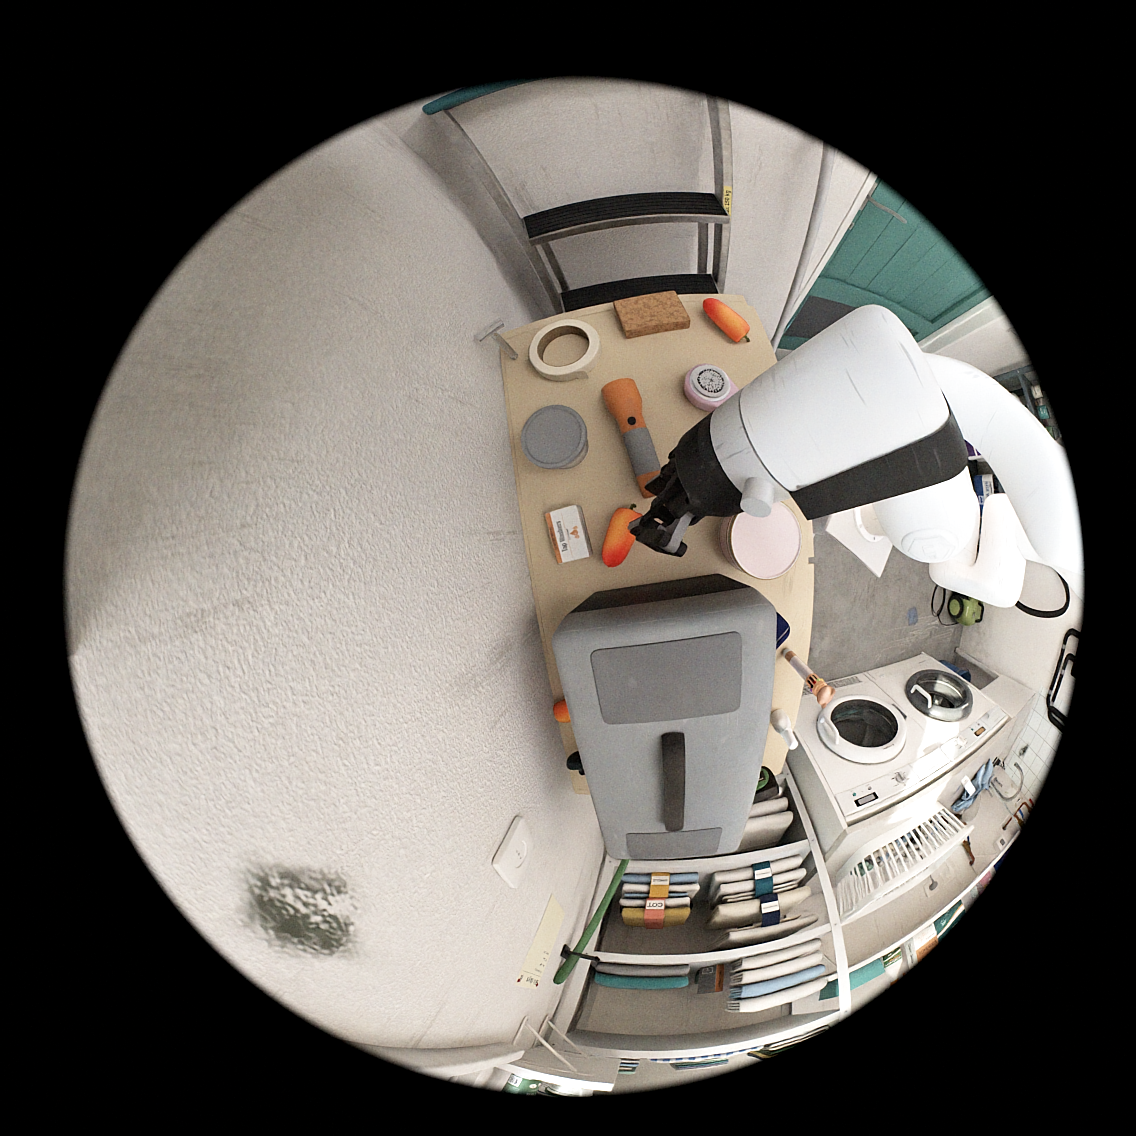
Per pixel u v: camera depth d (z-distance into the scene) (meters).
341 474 0.146
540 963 0.211
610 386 0.311
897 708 0.651
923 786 0.297
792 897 0.342
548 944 0.258
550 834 0.382
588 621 0.264
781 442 0.106
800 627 0.351
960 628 0.721
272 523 0.099
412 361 0.198
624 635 0.236
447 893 0.151
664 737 0.241
